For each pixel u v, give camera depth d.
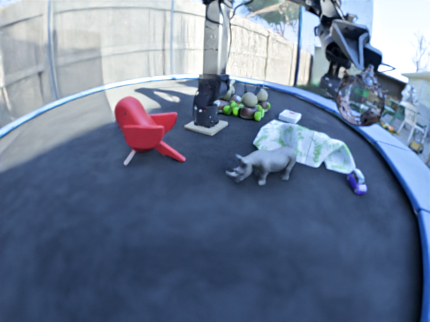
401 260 0.125
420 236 0.143
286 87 1.144
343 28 0.161
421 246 0.127
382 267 0.129
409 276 0.098
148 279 0.144
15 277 0.074
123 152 0.364
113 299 0.113
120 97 0.905
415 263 0.109
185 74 1.616
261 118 0.584
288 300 0.126
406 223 0.177
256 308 0.123
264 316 0.114
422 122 3.486
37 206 0.188
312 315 0.106
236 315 0.117
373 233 0.181
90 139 0.420
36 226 0.155
